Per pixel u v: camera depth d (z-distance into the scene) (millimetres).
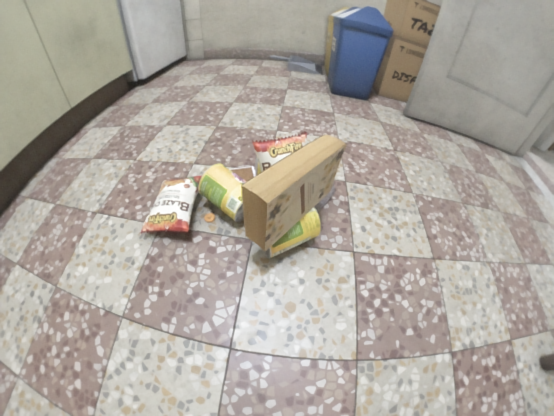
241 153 573
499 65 518
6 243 336
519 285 339
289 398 243
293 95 855
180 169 526
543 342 241
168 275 352
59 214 413
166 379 244
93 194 461
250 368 269
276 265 378
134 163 539
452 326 300
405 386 244
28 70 353
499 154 769
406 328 306
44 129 479
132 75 898
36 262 324
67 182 486
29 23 294
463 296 336
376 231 434
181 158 554
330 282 361
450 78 640
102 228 400
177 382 244
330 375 264
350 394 245
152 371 248
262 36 1152
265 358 280
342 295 347
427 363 264
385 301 339
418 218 462
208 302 329
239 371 265
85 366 228
